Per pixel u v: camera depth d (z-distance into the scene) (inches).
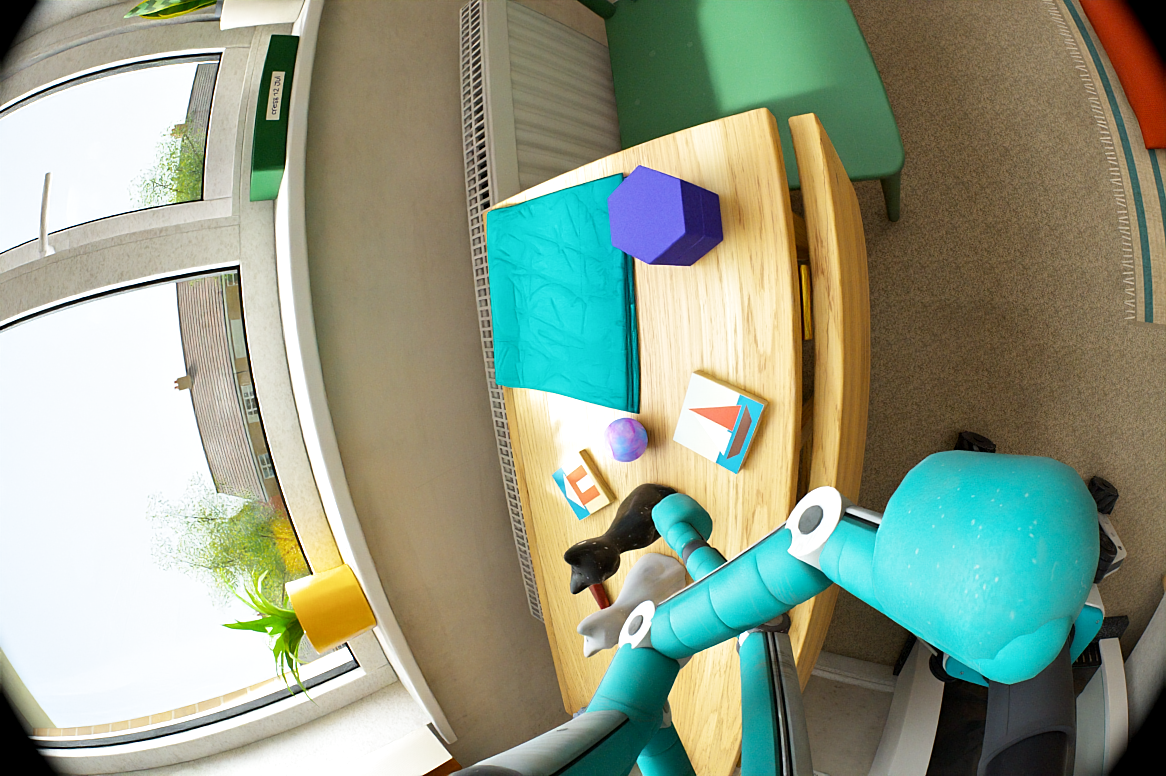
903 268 26.48
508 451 21.60
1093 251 12.41
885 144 13.34
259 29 13.27
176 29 9.06
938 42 17.14
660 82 20.44
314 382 14.67
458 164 20.59
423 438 20.23
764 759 2.00
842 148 14.88
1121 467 11.25
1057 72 8.99
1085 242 12.91
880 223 26.99
